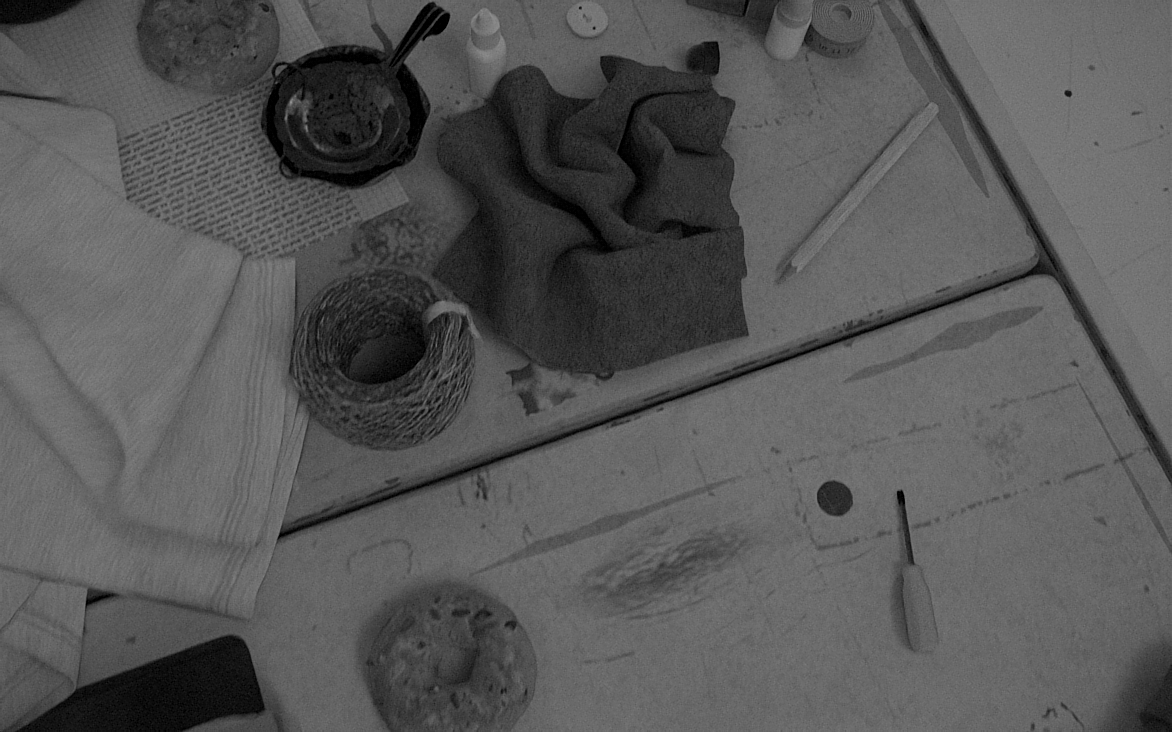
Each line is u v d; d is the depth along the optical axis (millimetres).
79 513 600
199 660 1331
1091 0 784
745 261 683
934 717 597
